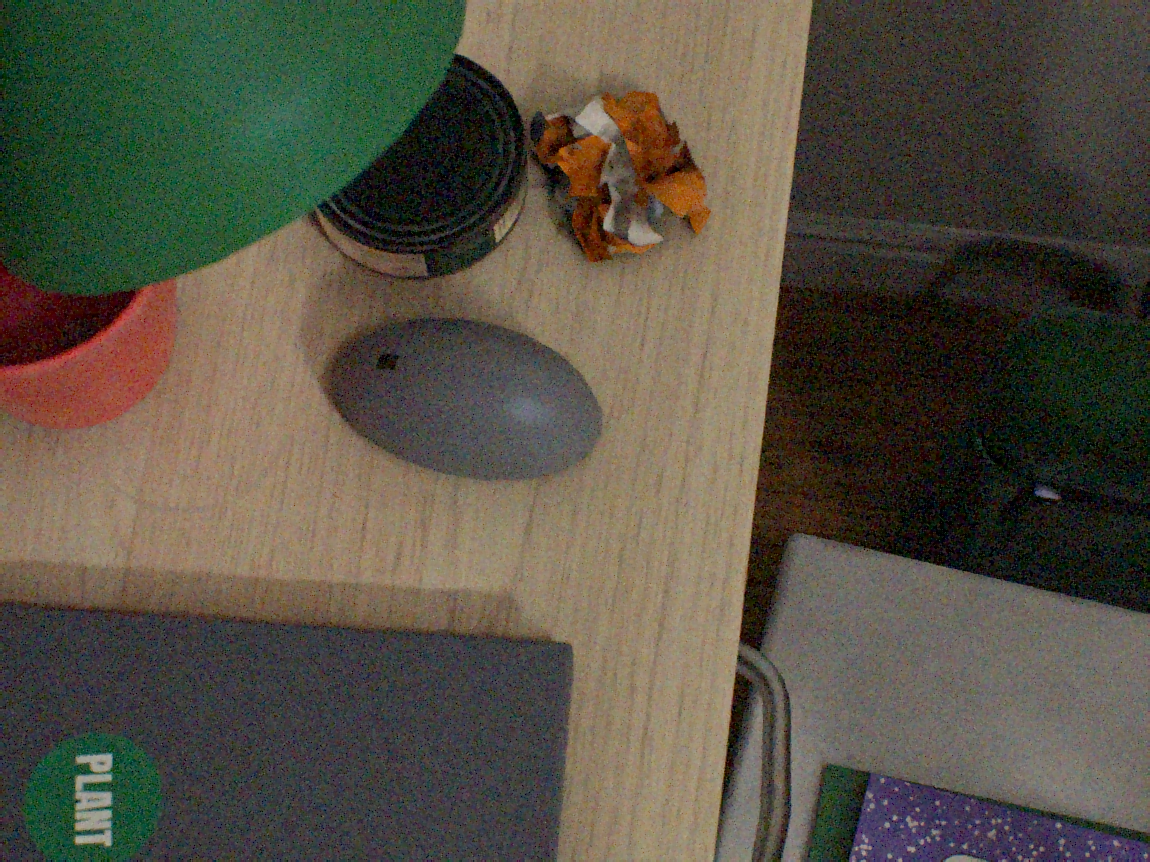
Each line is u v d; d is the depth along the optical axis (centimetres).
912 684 118.1
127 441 92.3
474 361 89.2
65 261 65.2
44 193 64.2
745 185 95.3
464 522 90.7
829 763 116.9
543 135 94.2
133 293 93.6
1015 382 129.2
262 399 92.7
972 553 146.1
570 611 89.4
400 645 87.1
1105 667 118.1
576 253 94.5
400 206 92.2
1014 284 169.4
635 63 97.3
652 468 91.3
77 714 86.6
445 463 89.9
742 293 93.6
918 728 117.4
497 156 92.7
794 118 96.3
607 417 92.0
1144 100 145.9
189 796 85.4
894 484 169.1
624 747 87.5
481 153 92.8
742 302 93.5
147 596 90.1
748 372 92.5
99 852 84.7
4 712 86.7
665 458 91.4
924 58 144.7
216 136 62.7
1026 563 145.3
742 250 94.3
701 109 96.5
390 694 86.4
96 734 86.2
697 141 96.0
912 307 173.8
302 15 63.3
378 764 85.6
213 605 89.9
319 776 85.5
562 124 96.1
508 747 85.6
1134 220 160.9
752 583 167.0
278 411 92.6
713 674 88.4
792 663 118.7
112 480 91.8
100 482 91.8
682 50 97.4
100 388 87.7
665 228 94.7
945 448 150.0
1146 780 116.1
